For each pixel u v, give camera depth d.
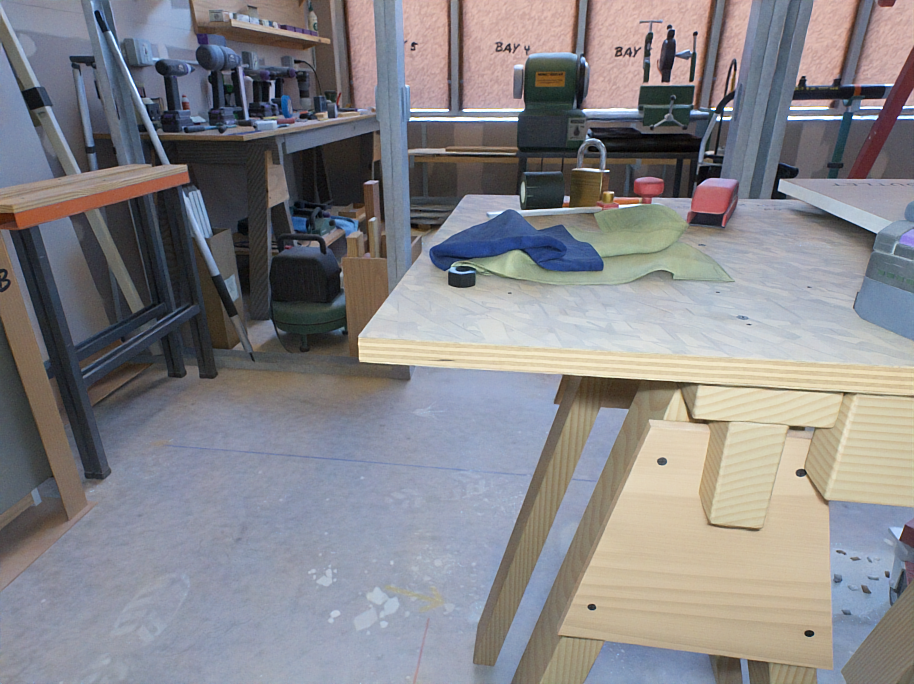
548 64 2.696
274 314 2.331
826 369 0.355
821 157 4.268
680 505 0.477
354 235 2.164
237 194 3.508
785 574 0.488
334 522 1.442
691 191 2.746
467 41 4.445
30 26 2.077
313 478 1.604
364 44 4.559
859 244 0.606
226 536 1.401
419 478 1.601
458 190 4.740
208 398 2.020
